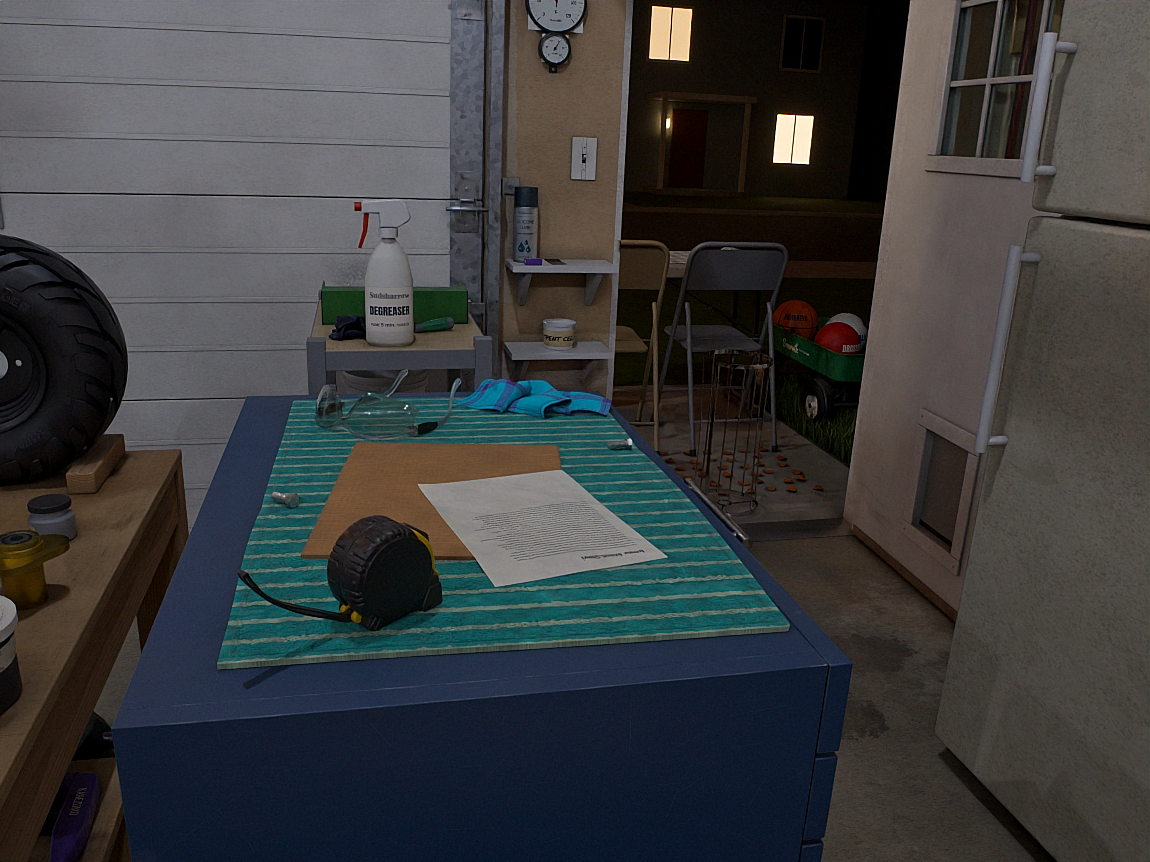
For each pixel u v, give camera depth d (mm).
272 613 629
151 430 2465
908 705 2162
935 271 2590
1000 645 1725
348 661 584
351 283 2464
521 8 2394
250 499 833
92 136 2217
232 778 532
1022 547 1660
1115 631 1449
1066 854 1559
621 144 2560
